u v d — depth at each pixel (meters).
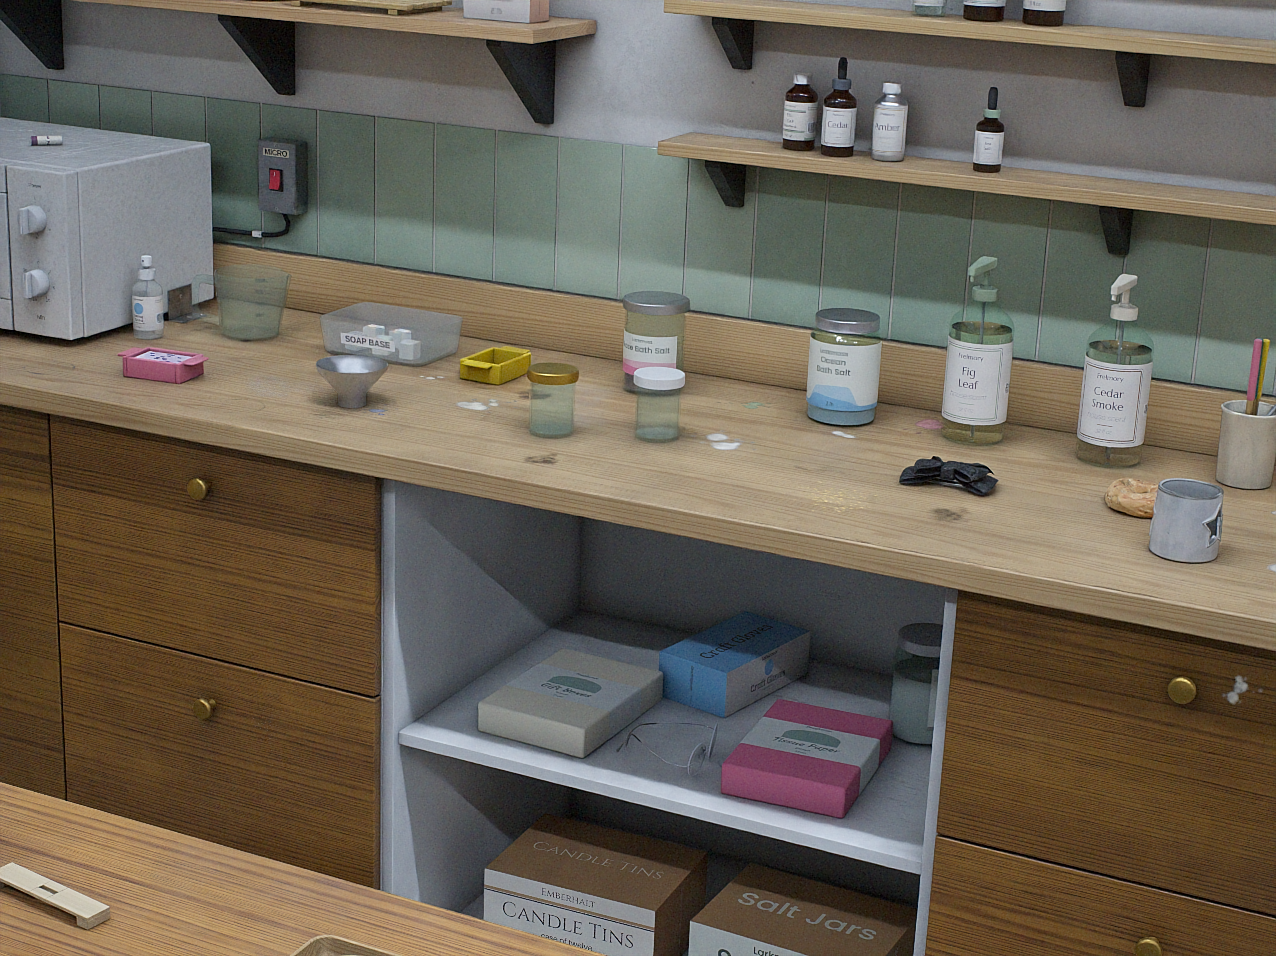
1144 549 2.505
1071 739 2.467
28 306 3.200
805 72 3.025
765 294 3.137
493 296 3.321
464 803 3.155
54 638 3.130
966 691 2.510
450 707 3.021
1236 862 2.418
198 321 3.389
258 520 2.906
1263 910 2.418
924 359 3.037
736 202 3.093
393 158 3.355
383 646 2.893
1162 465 2.839
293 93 3.400
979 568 2.428
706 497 2.627
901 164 2.909
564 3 3.161
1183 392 2.886
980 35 2.783
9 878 1.605
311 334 3.337
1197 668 2.379
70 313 3.170
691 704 3.054
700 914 2.965
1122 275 2.779
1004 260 2.965
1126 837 2.469
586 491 2.632
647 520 2.603
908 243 3.020
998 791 2.525
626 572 3.357
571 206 3.239
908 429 2.956
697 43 3.085
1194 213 2.722
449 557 2.986
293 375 3.098
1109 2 2.816
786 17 2.893
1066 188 2.786
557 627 3.331
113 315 3.259
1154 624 2.355
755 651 3.082
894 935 2.931
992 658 2.484
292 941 1.553
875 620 3.188
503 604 3.163
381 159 3.365
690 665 3.039
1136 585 2.385
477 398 3.020
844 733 2.880
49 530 3.079
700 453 2.806
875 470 2.765
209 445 2.910
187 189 3.374
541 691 2.975
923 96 2.959
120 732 3.121
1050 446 2.904
